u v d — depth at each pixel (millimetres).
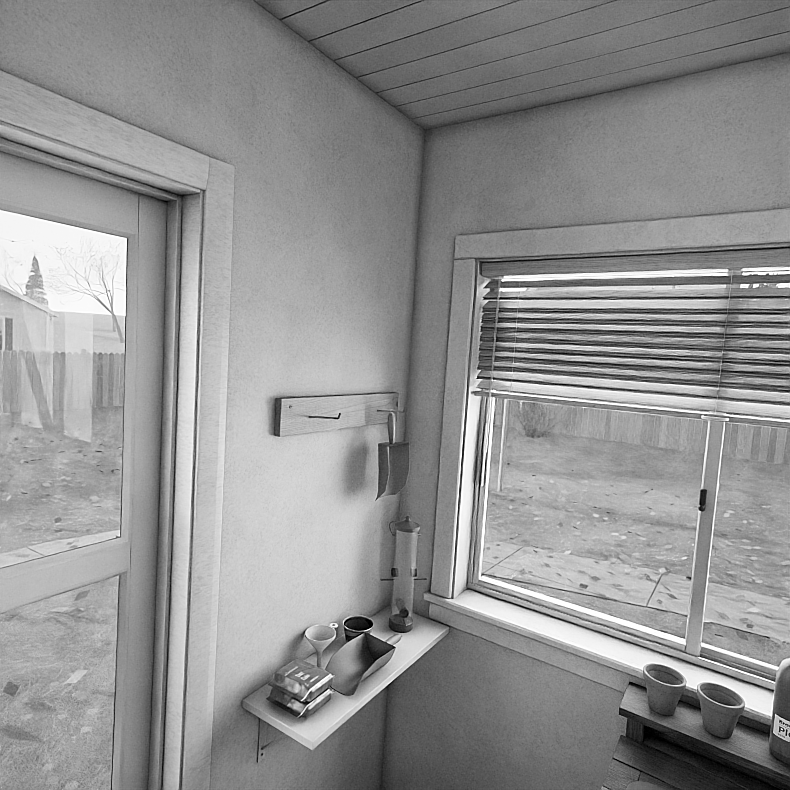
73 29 838
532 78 1331
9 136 814
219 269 1080
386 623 1656
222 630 1198
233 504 1187
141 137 924
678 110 1294
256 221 1163
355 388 1511
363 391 1544
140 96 931
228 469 1166
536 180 1486
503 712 1595
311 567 1429
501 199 1543
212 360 1089
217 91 1054
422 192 1686
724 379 1285
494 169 1552
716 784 1193
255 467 1229
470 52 1235
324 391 1402
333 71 1315
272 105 1169
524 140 1501
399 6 1090
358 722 1694
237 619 1231
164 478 1123
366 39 1210
